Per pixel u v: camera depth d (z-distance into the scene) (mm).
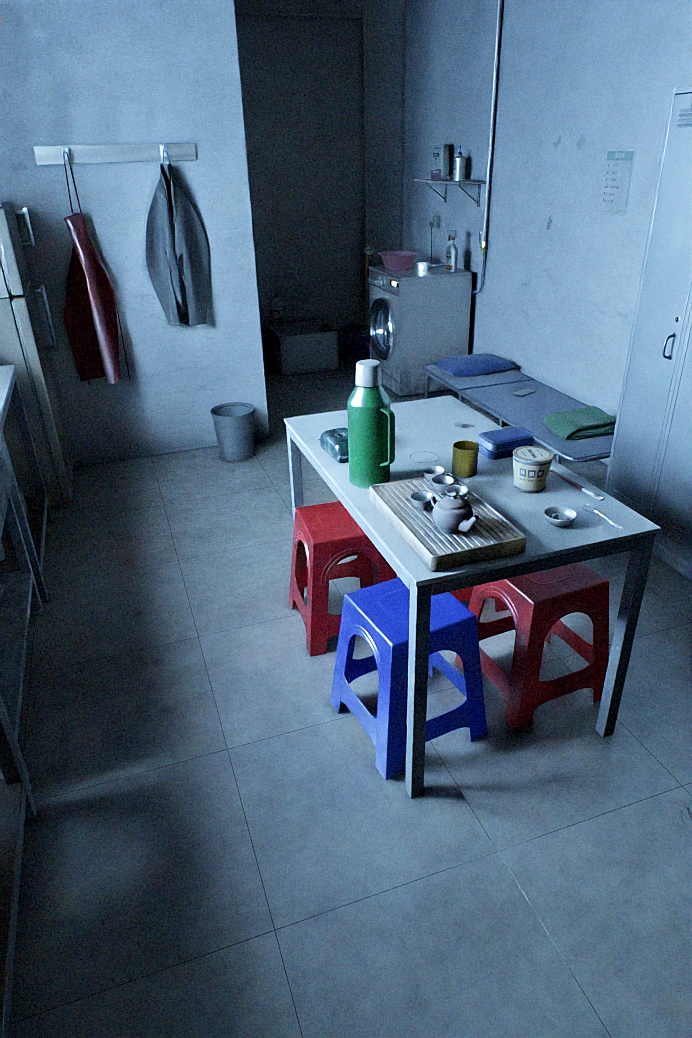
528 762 2067
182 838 1867
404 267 5004
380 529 1832
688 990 1502
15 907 1569
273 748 2140
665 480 2925
